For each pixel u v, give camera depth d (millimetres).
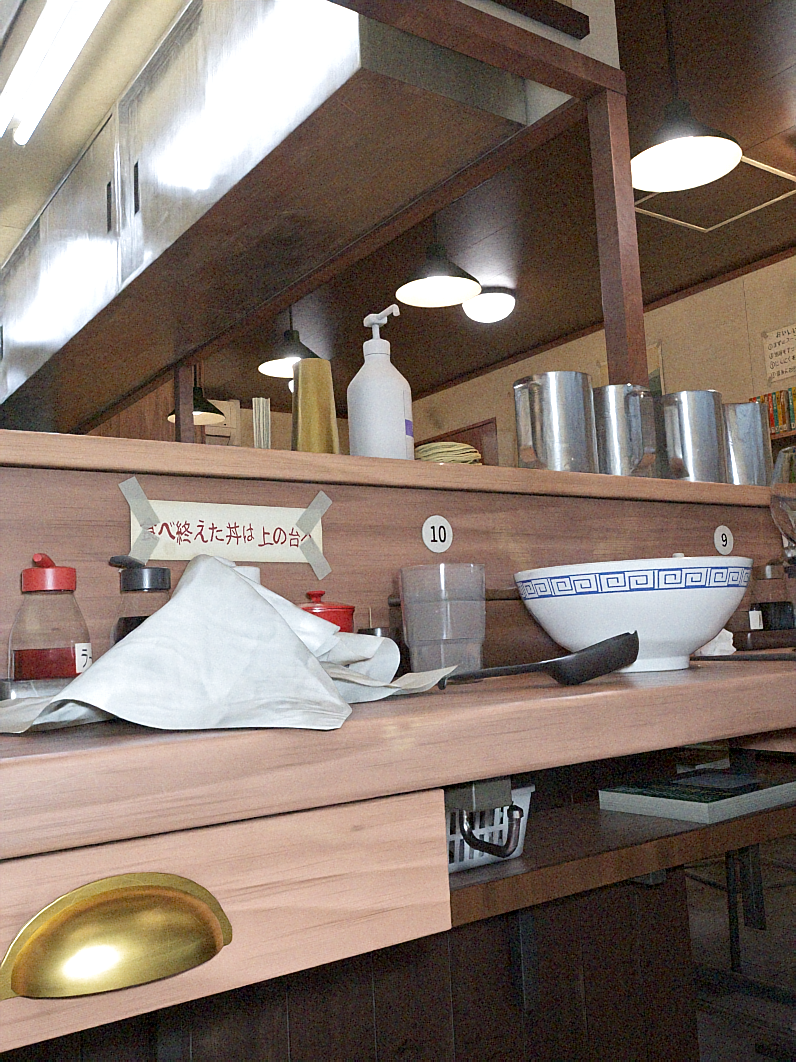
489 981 1297
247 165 1951
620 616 765
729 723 650
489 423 5527
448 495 1094
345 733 479
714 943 2569
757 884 1599
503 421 5411
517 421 1299
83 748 414
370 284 4133
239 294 2629
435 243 2904
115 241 2608
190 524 908
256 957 450
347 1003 1172
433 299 3012
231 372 5372
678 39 2496
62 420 3963
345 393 5967
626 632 772
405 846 504
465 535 1101
